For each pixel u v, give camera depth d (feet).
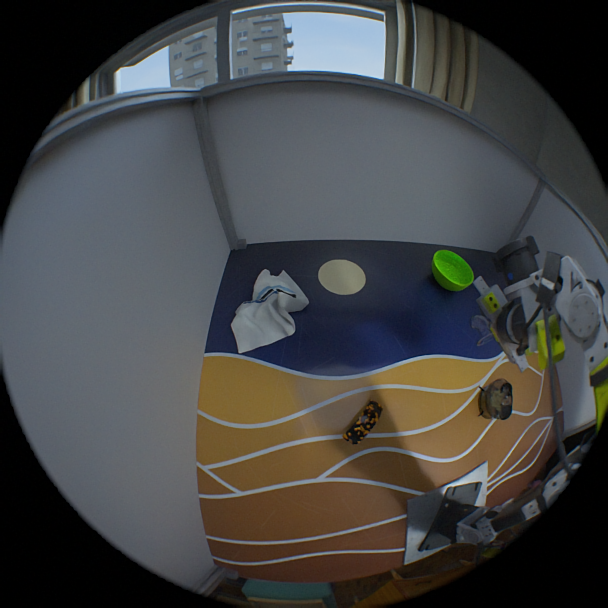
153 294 0.873
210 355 1.440
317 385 1.331
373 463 0.978
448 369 1.349
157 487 0.459
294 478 0.929
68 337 0.293
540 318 0.361
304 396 1.284
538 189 1.113
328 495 0.848
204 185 1.382
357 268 2.002
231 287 1.851
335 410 1.223
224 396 1.256
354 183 1.684
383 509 0.736
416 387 1.288
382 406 1.224
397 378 1.342
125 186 0.534
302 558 0.461
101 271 0.487
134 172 0.563
